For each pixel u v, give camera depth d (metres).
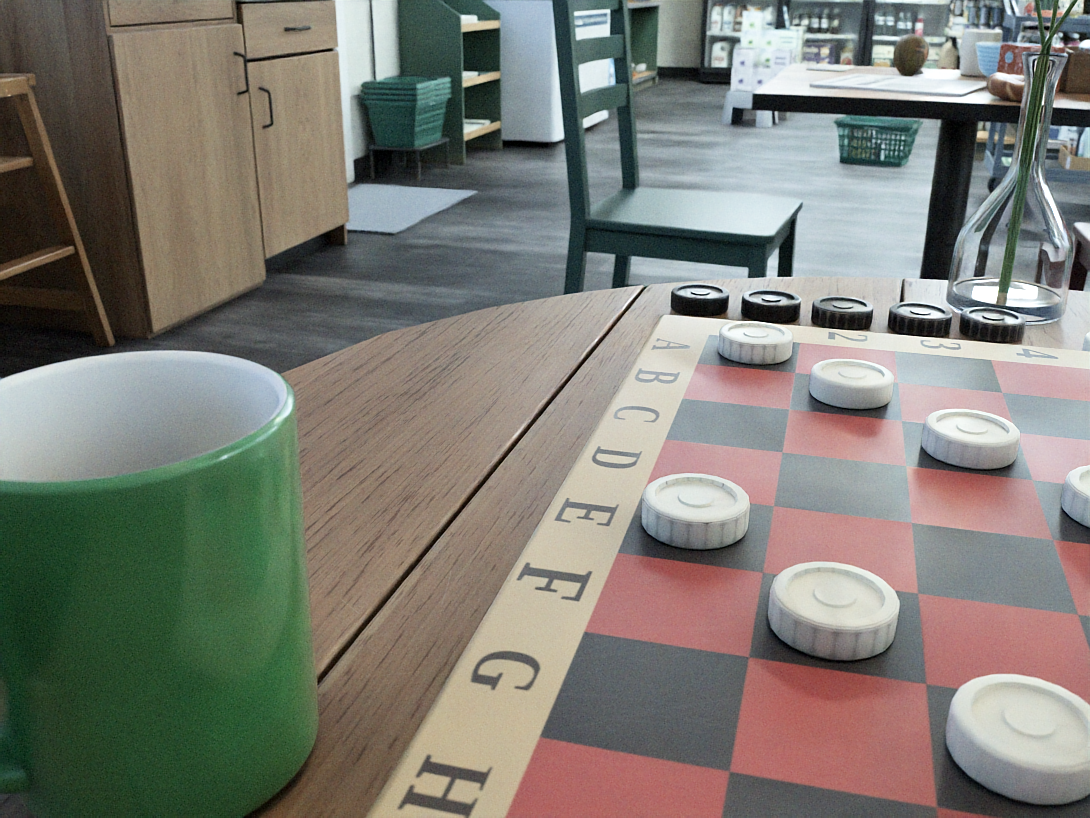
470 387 0.509
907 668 0.272
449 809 0.226
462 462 0.430
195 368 0.266
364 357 0.548
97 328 2.830
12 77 2.496
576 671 0.272
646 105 8.338
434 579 0.347
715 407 0.439
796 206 2.390
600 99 2.358
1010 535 0.338
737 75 7.525
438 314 3.136
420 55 5.494
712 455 0.395
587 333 0.586
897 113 1.790
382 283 3.452
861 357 0.497
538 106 6.101
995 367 0.486
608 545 0.332
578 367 0.543
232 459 0.212
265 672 0.236
